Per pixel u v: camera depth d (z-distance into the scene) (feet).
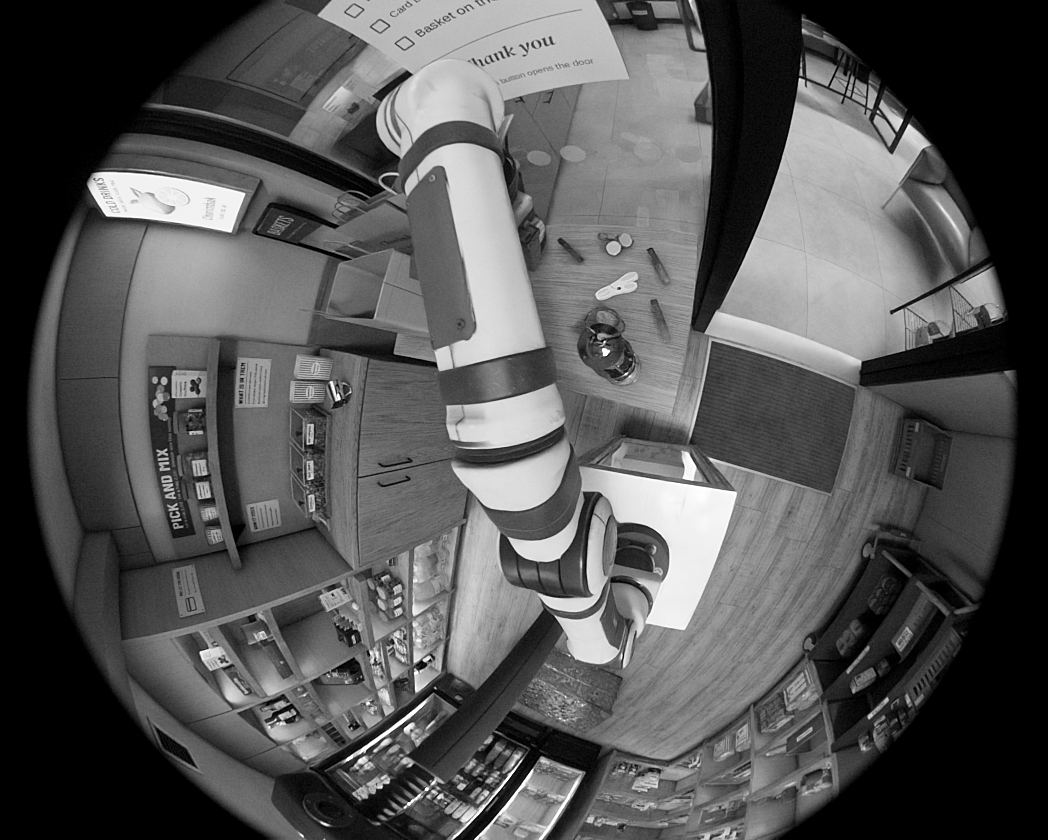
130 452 1.063
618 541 1.802
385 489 3.708
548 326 2.003
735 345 3.538
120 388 0.870
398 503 3.993
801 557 2.909
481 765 3.678
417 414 3.954
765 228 2.980
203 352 1.929
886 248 1.483
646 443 3.868
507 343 0.333
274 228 1.879
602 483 2.006
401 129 0.271
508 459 0.362
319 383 3.318
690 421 3.957
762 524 3.350
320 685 3.471
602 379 1.842
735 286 3.439
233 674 1.350
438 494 4.822
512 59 0.560
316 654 3.056
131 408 1.065
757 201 0.910
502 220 0.319
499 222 0.315
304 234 2.172
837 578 2.408
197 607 1.286
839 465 2.642
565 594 0.497
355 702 3.473
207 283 1.727
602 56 0.469
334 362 3.262
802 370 2.989
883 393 2.012
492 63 0.589
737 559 3.523
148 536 1.193
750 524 3.456
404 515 4.159
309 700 2.421
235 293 2.140
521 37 0.413
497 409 0.346
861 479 2.371
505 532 0.451
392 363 3.334
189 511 1.882
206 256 1.565
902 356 1.293
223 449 2.406
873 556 1.721
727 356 3.613
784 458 3.193
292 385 3.085
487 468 0.355
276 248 2.409
